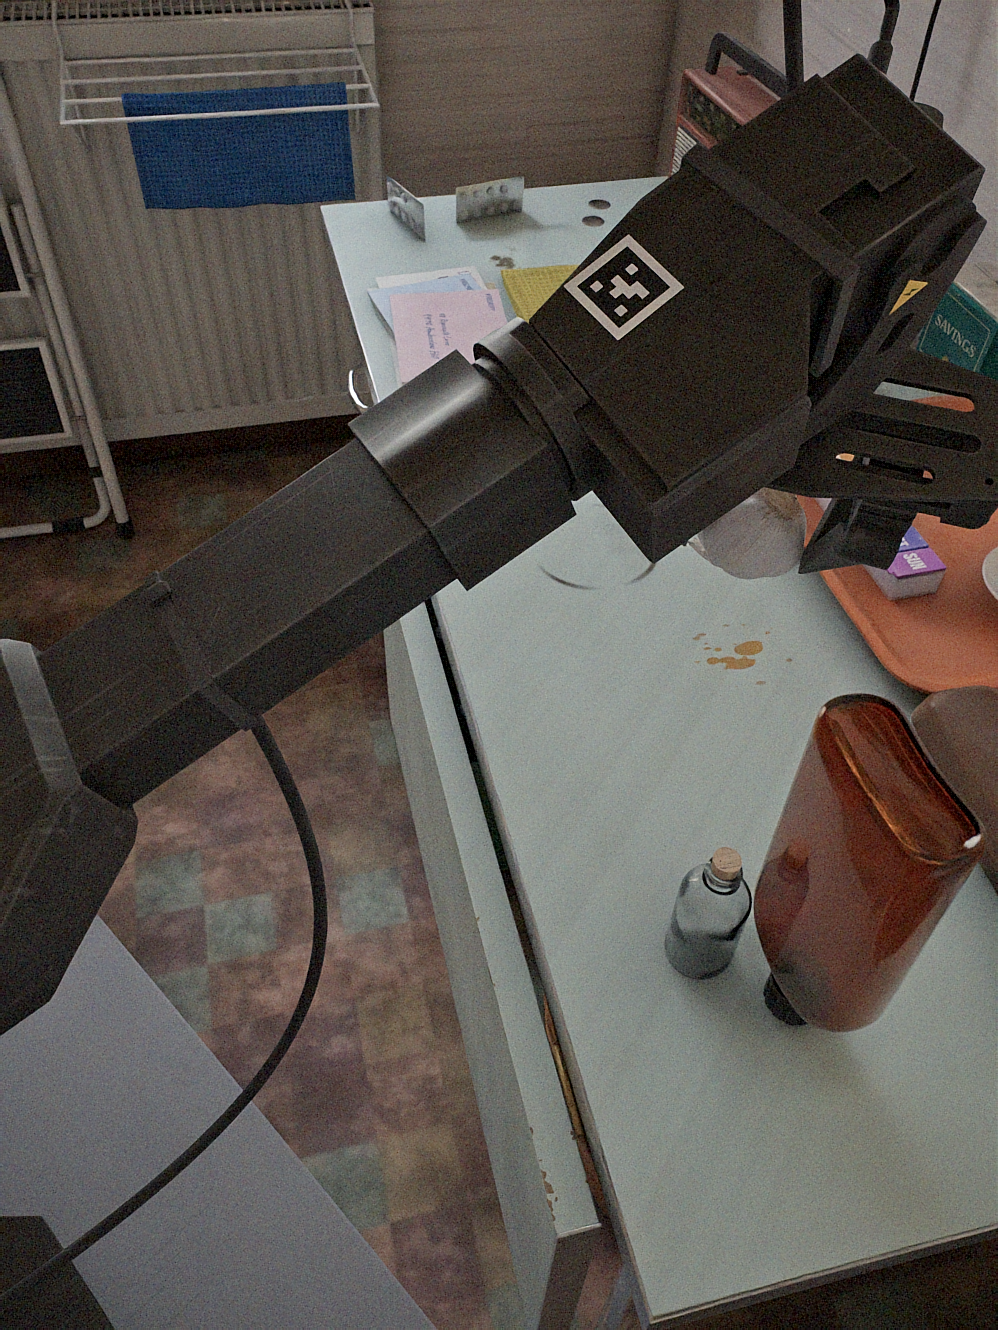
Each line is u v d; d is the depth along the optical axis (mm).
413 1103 1295
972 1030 602
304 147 1498
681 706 757
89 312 1778
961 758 676
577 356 247
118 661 255
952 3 1130
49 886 234
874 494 355
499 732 737
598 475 259
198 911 1461
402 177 1851
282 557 255
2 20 1472
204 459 2139
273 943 1431
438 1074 1319
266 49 1558
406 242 1215
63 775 238
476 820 721
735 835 685
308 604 245
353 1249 569
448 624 807
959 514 367
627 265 251
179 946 1426
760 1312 1158
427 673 810
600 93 1831
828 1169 550
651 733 740
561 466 254
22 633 1805
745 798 705
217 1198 584
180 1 1549
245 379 1929
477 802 731
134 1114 613
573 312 250
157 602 258
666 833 685
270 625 245
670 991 612
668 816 694
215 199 1515
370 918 1459
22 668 259
